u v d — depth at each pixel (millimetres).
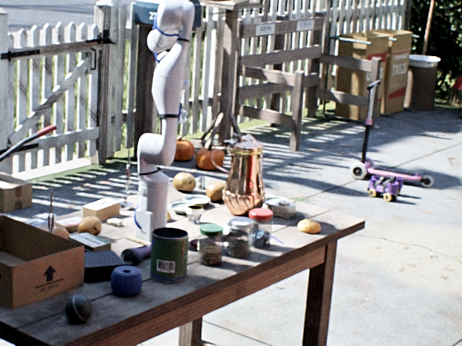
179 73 3088
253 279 3162
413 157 7827
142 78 7175
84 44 6775
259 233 3195
